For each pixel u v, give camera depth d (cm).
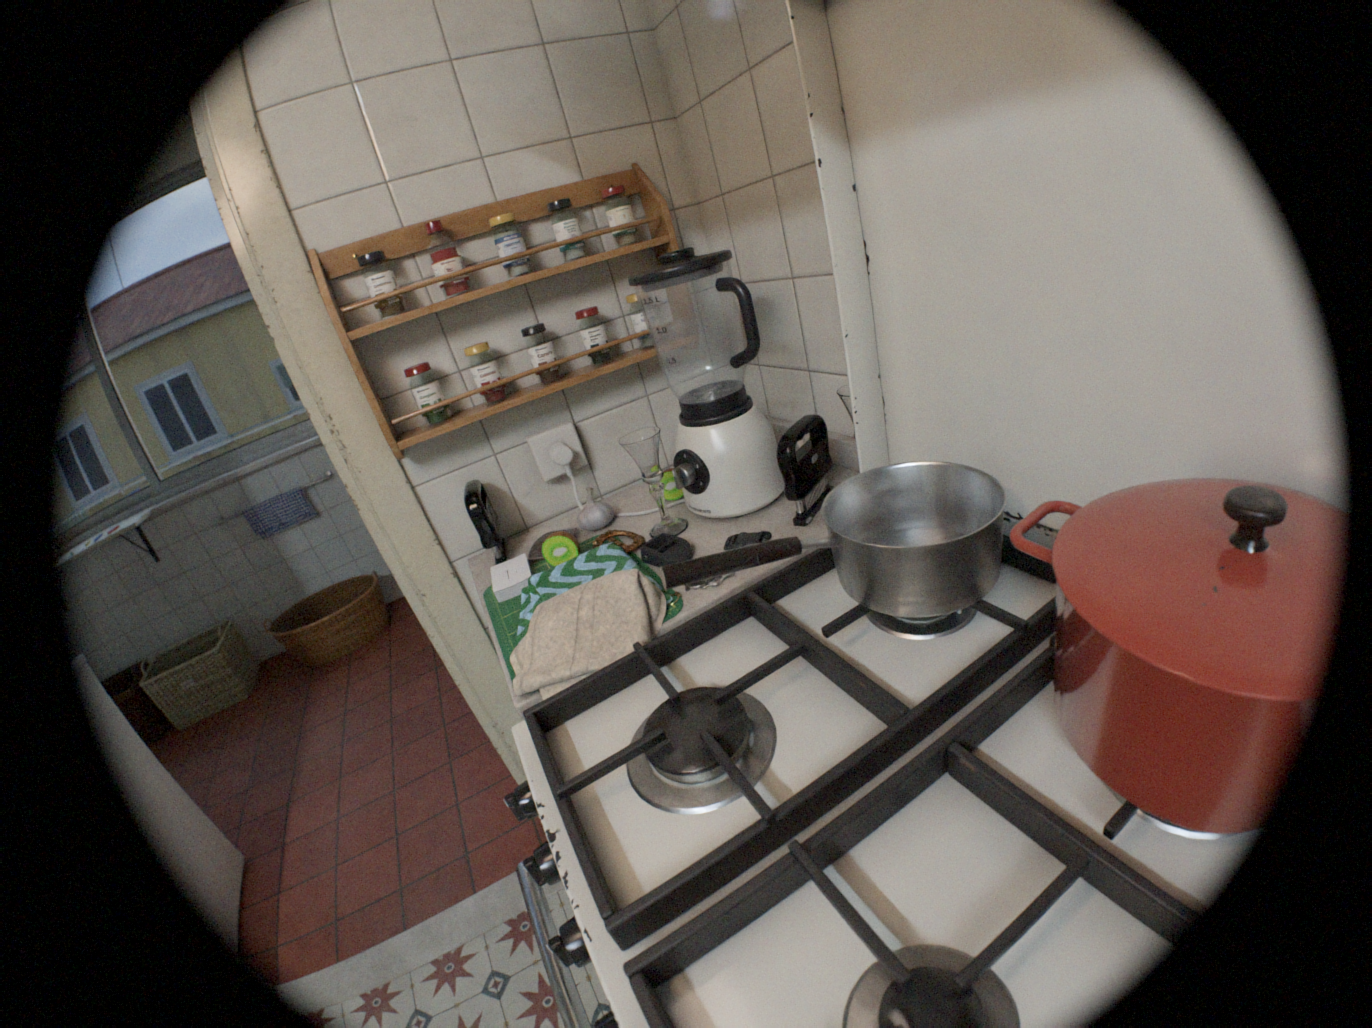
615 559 76.8
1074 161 39.5
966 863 35.3
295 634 262.9
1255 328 33.0
